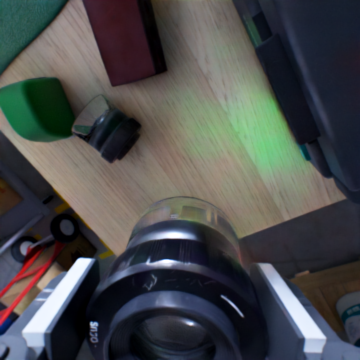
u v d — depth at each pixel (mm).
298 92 162
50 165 353
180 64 263
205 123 289
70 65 281
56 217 1498
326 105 147
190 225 94
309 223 1361
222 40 246
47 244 1782
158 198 351
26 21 263
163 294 67
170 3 238
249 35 223
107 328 74
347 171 165
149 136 308
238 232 357
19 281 1480
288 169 300
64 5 251
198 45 251
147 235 92
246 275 77
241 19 221
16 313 2339
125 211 371
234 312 68
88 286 83
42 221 1684
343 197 306
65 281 76
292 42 136
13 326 63
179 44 253
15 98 236
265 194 321
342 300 1379
